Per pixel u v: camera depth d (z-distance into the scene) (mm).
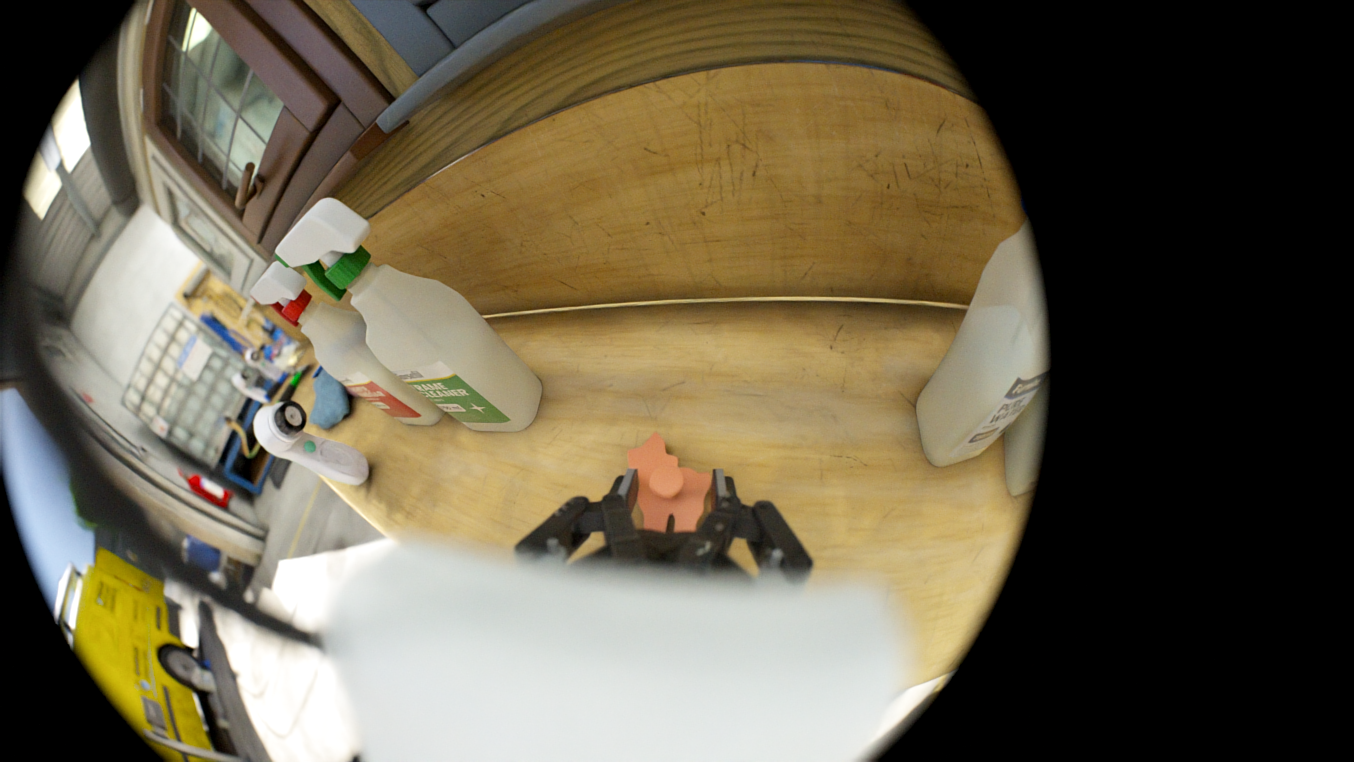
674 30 110
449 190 294
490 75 181
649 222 248
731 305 270
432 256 400
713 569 99
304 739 601
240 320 2861
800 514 152
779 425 193
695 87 136
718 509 136
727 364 245
